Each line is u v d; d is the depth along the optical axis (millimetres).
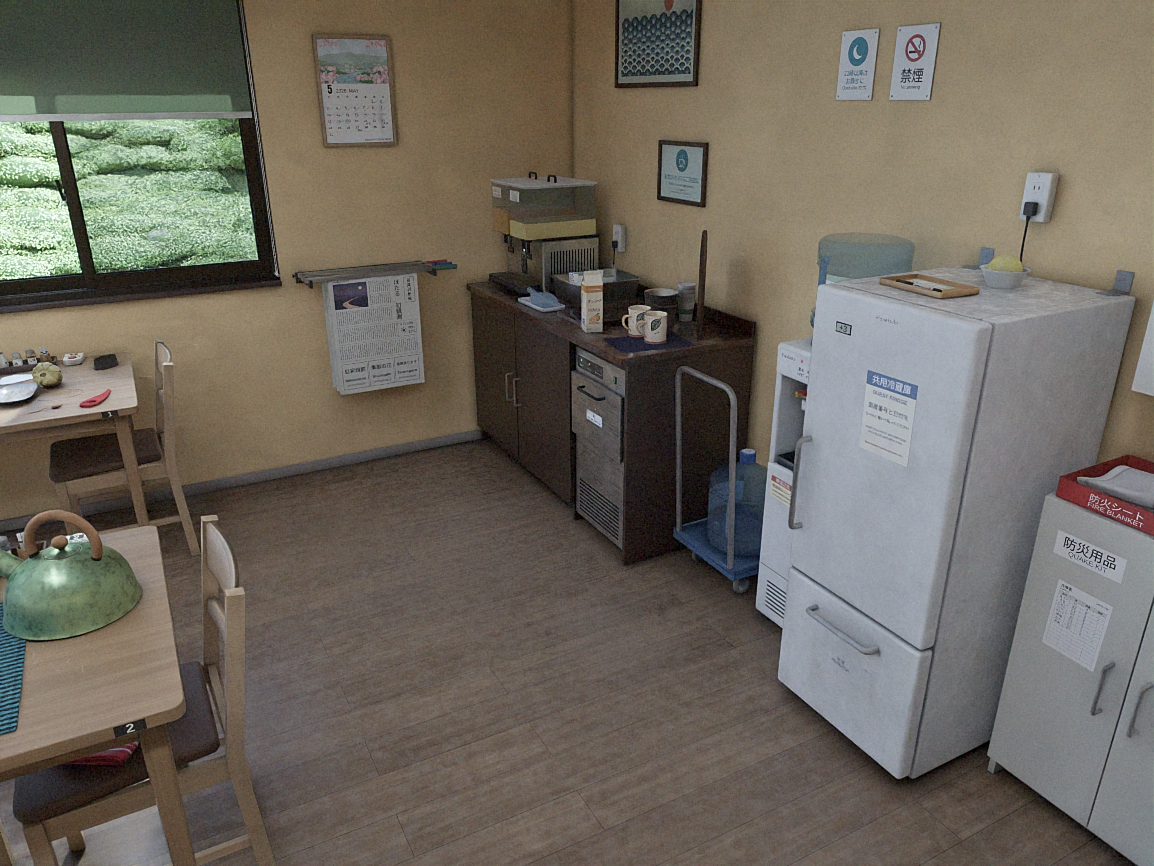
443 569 3299
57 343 3477
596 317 3310
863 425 2079
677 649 2814
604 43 3844
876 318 1982
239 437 3955
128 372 3306
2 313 3336
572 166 4303
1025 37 2130
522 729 2461
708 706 2550
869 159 2634
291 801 2213
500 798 2219
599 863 2029
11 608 1665
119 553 1815
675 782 2268
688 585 3182
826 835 2102
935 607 2010
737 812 2171
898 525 2037
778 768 2313
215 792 2242
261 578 3244
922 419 1916
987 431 1877
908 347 1915
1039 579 2035
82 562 1713
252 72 3505
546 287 3943
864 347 2031
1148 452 2047
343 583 3208
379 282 3814
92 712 1471
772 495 2786
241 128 3570
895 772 2199
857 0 2565
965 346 1782
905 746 2158
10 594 1670
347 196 3830
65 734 1420
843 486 2180
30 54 3129
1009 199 2247
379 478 4092
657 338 3155
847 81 2649
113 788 1689
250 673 2707
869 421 2059
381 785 2263
